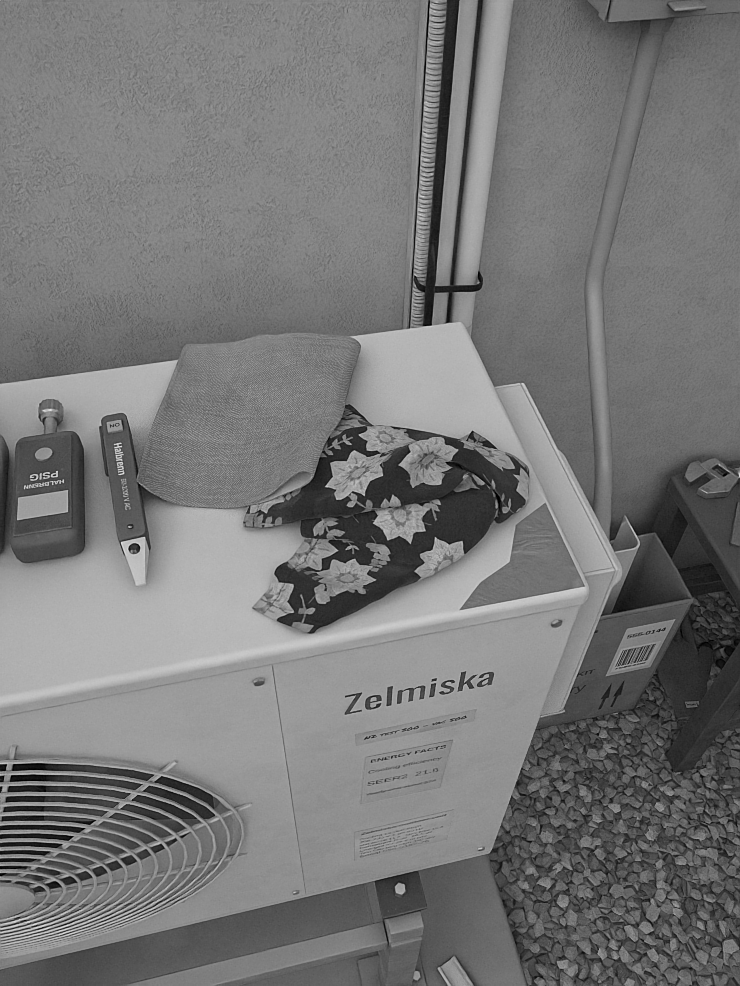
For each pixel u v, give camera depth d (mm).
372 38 773
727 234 1038
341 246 929
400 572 560
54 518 569
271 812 742
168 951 1252
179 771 642
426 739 700
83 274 884
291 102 800
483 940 1267
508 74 827
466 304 972
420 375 708
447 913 1290
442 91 768
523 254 992
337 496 580
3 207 813
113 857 690
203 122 795
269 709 600
